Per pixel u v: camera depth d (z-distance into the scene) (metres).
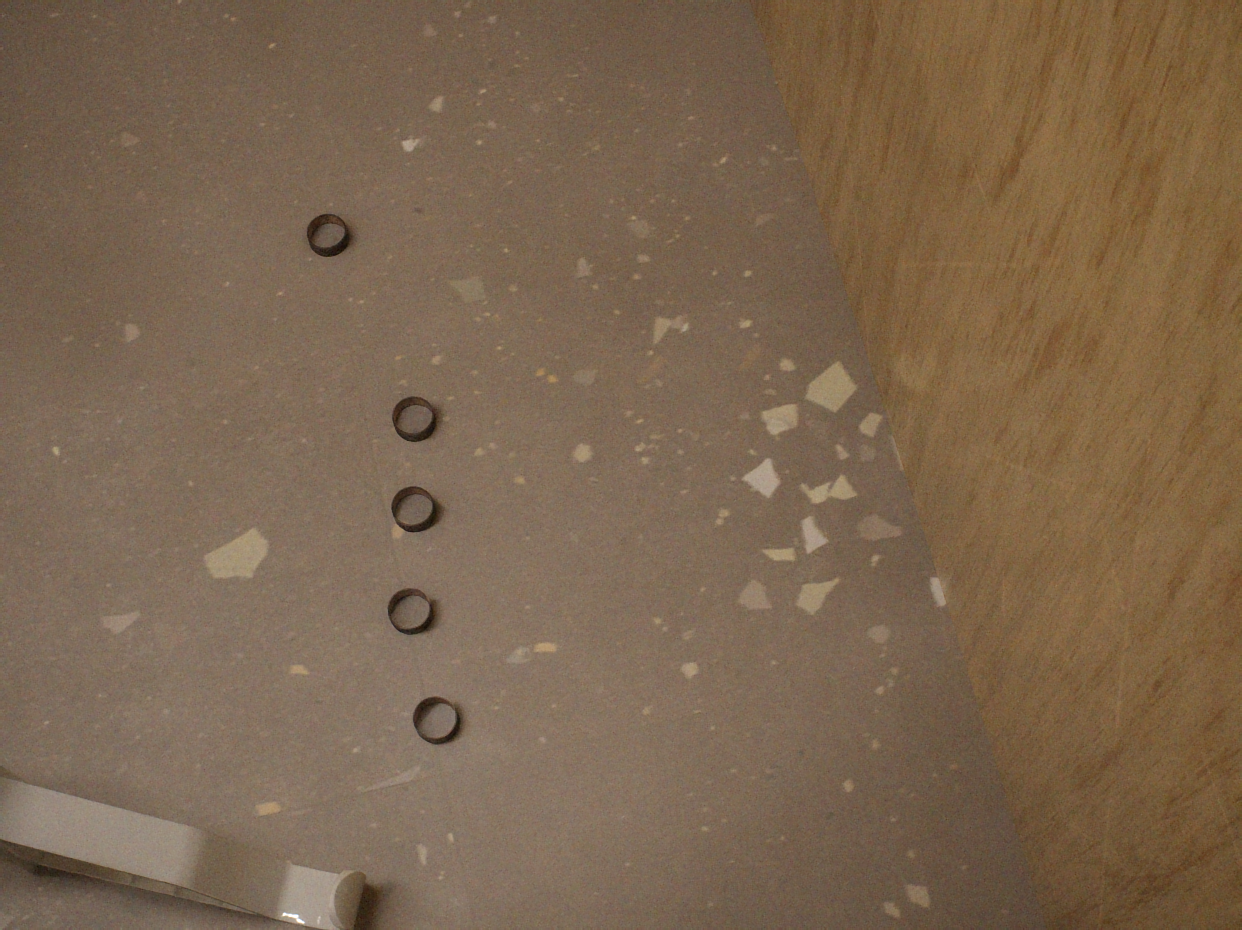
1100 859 0.696
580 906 0.815
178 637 0.863
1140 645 0.593
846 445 0.891
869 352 0.901
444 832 0.828
